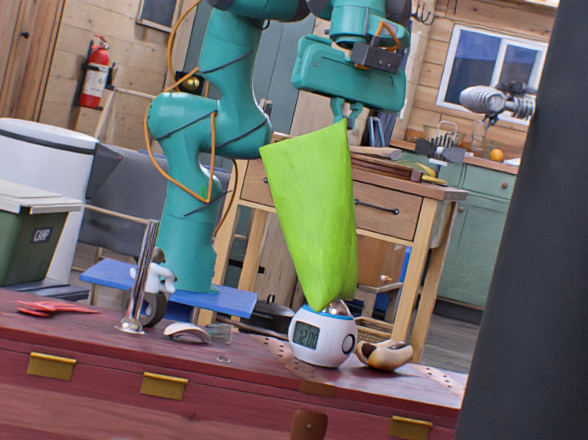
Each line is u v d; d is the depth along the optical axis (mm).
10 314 2556
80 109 8711
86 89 8595
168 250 3197
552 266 1052
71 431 2478
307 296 2535
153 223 2647
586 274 1041
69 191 5298
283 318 5331
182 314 3208
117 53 9021
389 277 7592
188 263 3197
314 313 2737
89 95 8591
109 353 2479
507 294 1080
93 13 8571
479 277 8738
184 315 3208
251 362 2626
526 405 1055
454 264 8774
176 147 3182
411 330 7881
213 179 3212
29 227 4107
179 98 3187
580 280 1042
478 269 8739
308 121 6908
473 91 1087
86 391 2477
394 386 2716
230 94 3155
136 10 9138
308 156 2562
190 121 3172
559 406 1045
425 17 9210
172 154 3193
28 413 2458
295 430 2571
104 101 9008
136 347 2518
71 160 5277
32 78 8073
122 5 8925
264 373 2550
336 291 2541
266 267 6828
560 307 1047
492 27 9327
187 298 3090
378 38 2526
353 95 2572
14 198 4034
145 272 2653
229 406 2539
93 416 2484
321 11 2661
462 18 9373
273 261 6908
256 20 3105
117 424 2496
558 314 1048
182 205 3192
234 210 5180
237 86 3156
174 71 6934
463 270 8761
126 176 5750
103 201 5782
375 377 2767
